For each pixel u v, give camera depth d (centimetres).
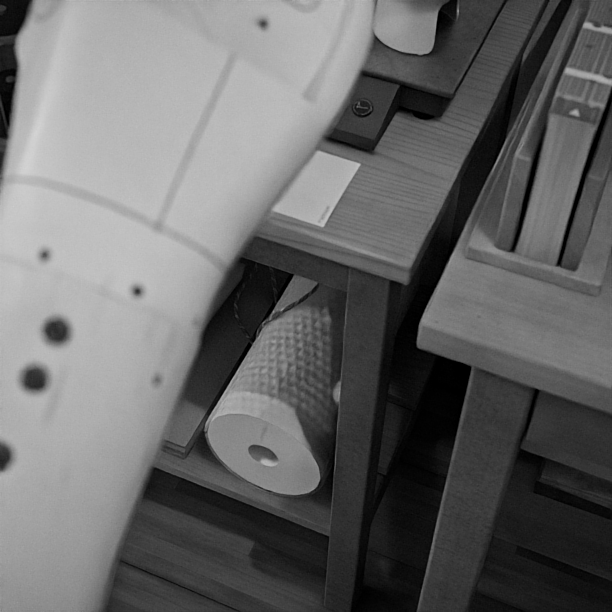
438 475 152.7
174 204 32.4
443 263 156.9
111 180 31.5
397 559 143.7
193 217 32.7
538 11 107.6
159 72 31.6
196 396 135.0
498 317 69.5
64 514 30.5
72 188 31.5
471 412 78.7
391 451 134.0
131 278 31.6
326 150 92.4
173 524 146.4
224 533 145.7
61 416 30.4
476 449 81.7
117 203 31.5
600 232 73.3
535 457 130.4
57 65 31.8
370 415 103.6
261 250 94.2
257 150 33.6
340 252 85.6
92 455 30.9
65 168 31.6
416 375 142.1
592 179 64.8
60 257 31.1
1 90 88.1
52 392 30.4
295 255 92.8
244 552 143.8
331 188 89.0
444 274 72.1
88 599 31.9
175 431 131.4
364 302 91.9
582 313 69.9
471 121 95.6
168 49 31.6
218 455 128.3
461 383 163.8
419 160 91.9
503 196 75.5
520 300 70.6
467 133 94.4
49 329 30.5
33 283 30.9
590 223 67.3
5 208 32.6
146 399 32.2
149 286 31.9
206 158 32.7
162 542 144.5
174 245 32.4
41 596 30.1
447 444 156.2
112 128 31.4
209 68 32.4
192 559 143.0
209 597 139.4
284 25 34.3
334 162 91.3
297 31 34.5
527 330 68.9
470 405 78.1
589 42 67.6
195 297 33.5
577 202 73.6
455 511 89.1
